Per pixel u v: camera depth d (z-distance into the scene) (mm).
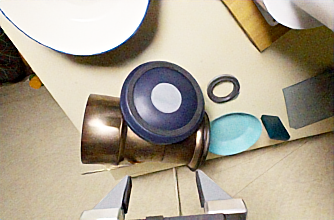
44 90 1180
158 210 592
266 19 335
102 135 339
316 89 433
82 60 369
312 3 202
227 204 160
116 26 312
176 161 389
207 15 341
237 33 363
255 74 413
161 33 353
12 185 776
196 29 353
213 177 619
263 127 500
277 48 385
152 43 361
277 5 254
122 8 306
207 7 334
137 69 347
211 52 379
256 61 397
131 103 328
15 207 709
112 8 313
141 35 352
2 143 953
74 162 780
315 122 496
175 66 365
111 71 386
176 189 593
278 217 514
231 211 156
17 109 1114
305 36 376
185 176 642
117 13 310
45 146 874
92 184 699
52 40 306
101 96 371
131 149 361
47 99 1110
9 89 1285
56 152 836
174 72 363
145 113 331
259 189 567
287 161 600
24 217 676
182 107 350
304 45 386
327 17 189
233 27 356
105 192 668
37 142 902
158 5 327
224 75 403
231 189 584
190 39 362
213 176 621
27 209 693
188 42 365
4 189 772
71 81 391
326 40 383
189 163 398
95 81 395
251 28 347
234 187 586
